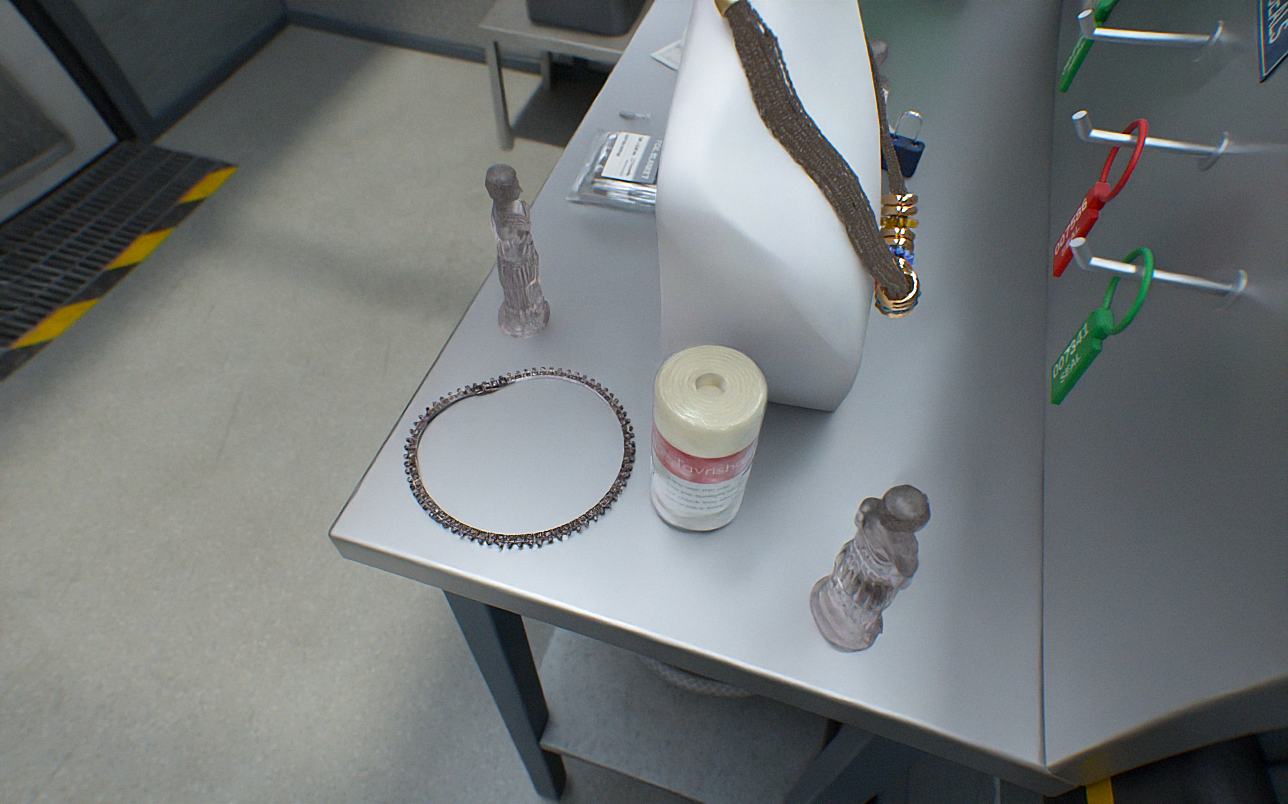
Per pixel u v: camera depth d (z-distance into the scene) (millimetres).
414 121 2111
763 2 307
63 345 1637
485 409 487
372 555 438
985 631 405
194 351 1630
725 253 337
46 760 1182
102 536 1382
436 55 2303
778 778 840
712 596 415
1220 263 333
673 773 842
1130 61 521
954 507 447
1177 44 423
